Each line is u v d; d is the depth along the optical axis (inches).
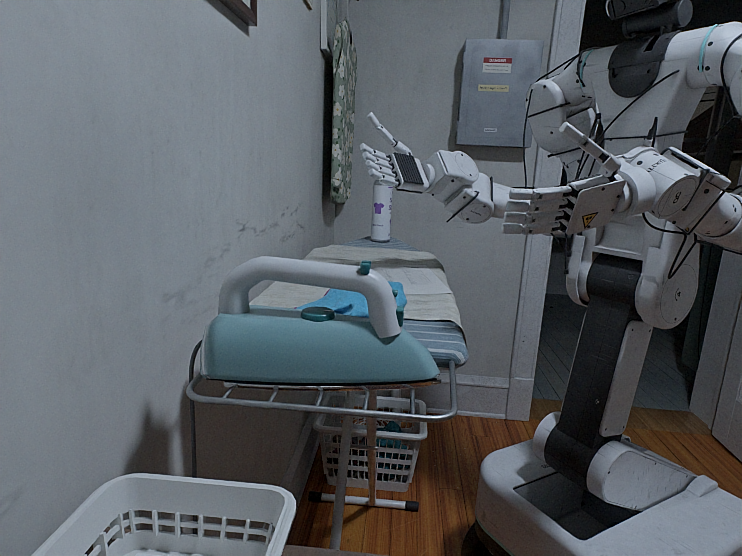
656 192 29.15
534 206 27.97
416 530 63.94
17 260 16.71
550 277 195.33
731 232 33.94
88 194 20.13
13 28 15.98
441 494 71.24
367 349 22.92
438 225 87.86
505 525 48.63
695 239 38.49
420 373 23.53
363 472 72.97
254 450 46.94
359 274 22.71
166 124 26.08
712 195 30.89
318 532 62.75
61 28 18.08
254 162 41.12
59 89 18.15
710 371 95.59
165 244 26.80
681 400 106.12
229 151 35.31
